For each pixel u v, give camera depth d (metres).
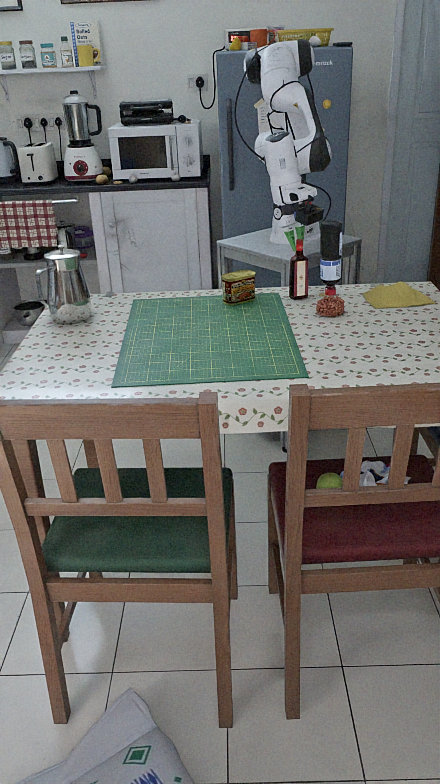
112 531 1.509
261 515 2.257
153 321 1.832
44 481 2.493
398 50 3.434
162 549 1.447
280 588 1.677
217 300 1.969
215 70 3.485
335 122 2.965
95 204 3.364
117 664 1.723
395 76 3.491
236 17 3.372
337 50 2.831
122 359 1.607
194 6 3.350
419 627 1.793
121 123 3.300
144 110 3.233
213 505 1.266
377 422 1.185
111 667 1.715
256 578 1.986
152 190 3.335
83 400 1.156
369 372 1.495
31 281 4.025
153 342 1.696
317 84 2.893
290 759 1.472
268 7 3.351
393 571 1.415
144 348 1.663
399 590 1.919
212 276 3.713
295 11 3.359
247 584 1.965
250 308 1.895
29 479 1.536
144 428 1.169
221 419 1.414
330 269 1.919
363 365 1.530
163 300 1.988
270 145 1.763
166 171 3.349
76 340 1.738
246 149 3.019
